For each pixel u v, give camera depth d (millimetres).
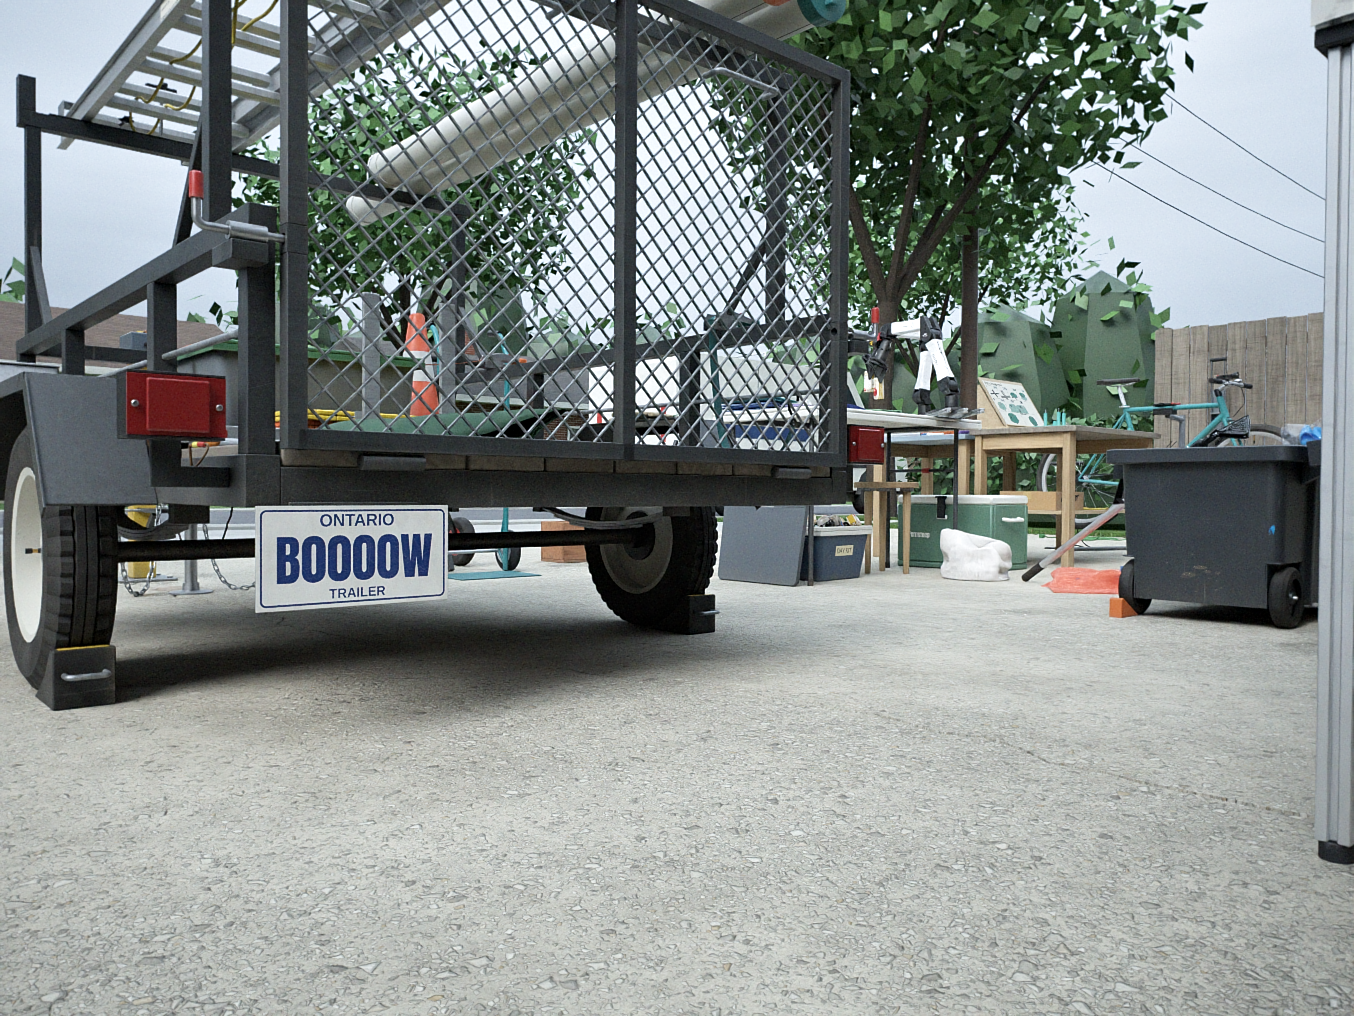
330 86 1482
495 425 1675
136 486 1739
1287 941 887
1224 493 3005
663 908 948
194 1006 763
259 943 869
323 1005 766
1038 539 8625
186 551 2104
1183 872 1047
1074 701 1905
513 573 4660
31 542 2067
